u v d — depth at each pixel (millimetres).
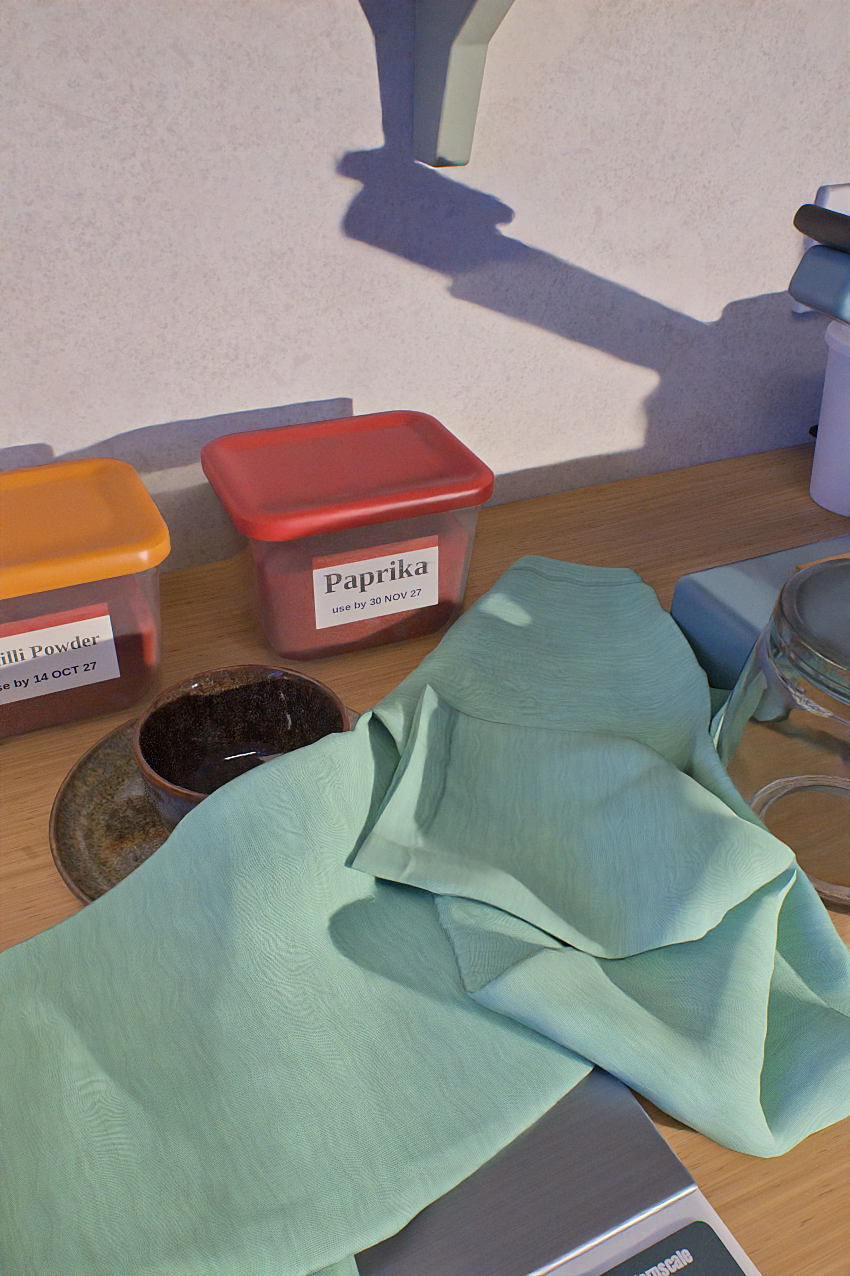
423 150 581
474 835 458
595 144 642
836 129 711
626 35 615
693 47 636
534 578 637
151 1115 330
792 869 414
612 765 476
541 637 596
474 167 618
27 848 470
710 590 558
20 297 550
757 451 839
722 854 398
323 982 369
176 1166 314
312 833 398
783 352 796
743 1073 349
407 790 453
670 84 643
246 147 559
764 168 703
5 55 493
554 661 580
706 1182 353
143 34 512
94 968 381
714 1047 353
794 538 719
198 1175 312
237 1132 321
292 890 383
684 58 637
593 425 755
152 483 636
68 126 519
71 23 497
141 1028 357
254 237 585
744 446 830
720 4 629
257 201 576
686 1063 347
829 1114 358
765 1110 361
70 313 565
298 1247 292
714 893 388
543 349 704
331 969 375
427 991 374
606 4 600
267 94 550
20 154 516
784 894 409
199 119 542
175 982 365
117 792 490
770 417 826
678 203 689
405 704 511
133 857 456
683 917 386
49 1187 304
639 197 674
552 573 648
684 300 732
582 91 621
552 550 698
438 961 384
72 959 385
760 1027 365
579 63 612
